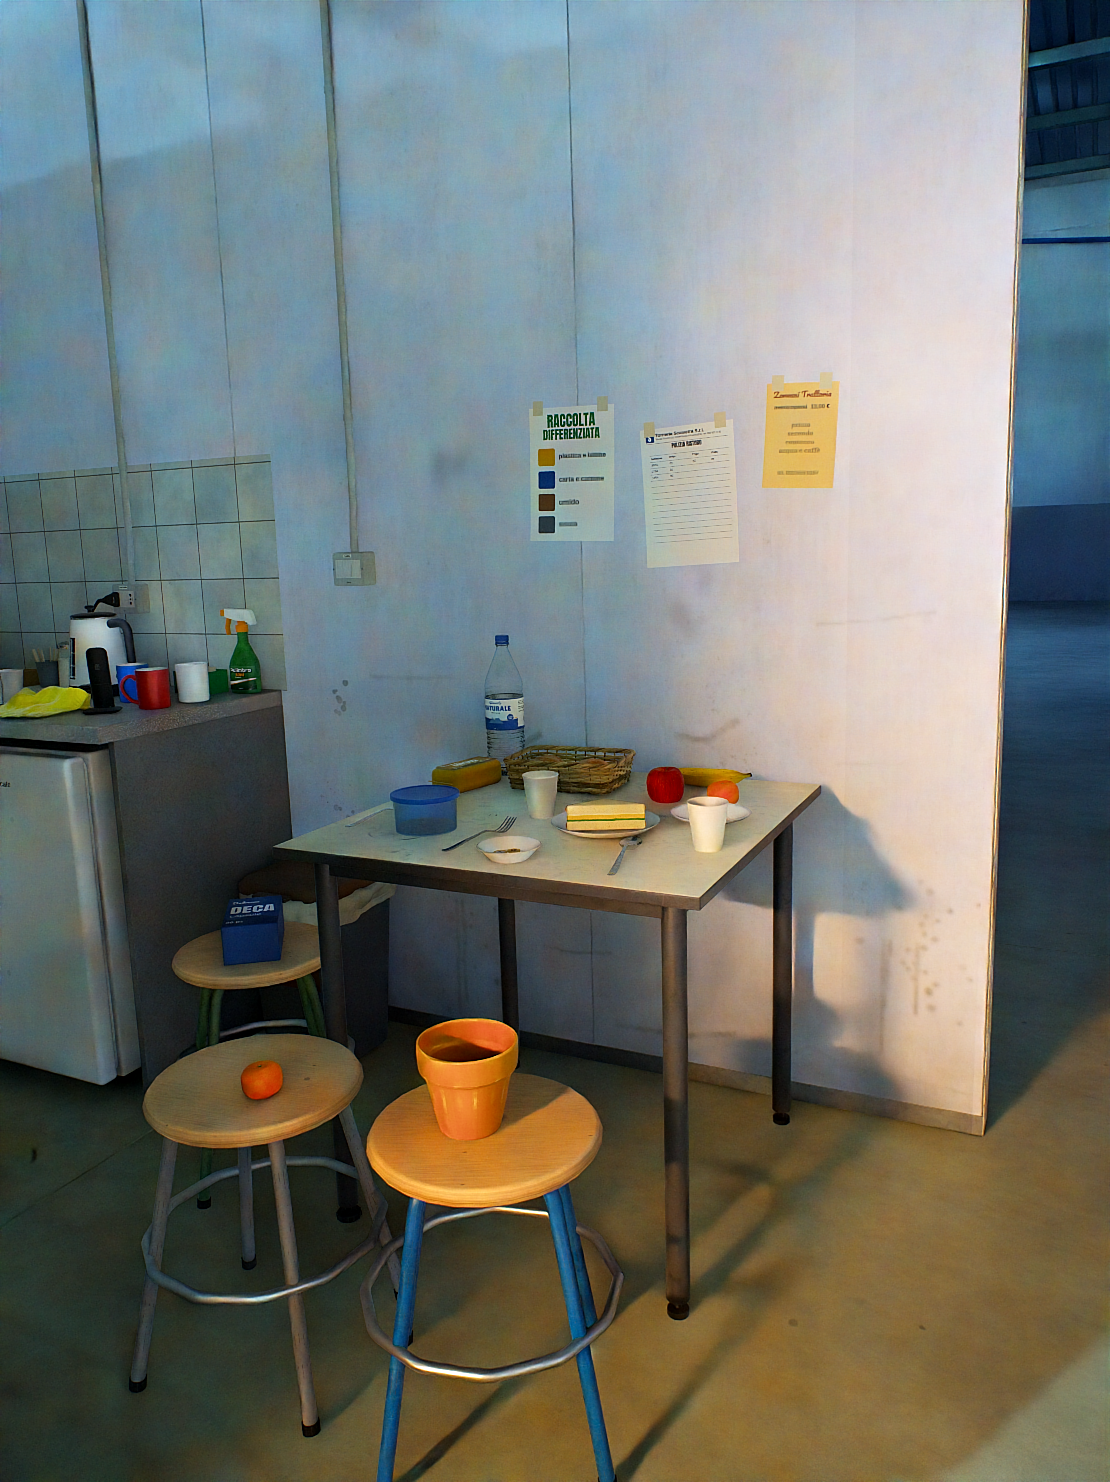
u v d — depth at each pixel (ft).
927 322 6.927
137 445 9.991
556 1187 4.678
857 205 6.993
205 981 6.974
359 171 8.524
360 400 8.866
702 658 7.956
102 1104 8.457
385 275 8.575
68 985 8.426
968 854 7.362
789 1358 5.618
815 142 7.039
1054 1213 6.739
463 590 8.739
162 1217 5.451
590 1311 5.769
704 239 7.451
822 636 7.549
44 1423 5.336
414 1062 8.999
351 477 8.948
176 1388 5.540
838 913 7.826
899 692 7.384
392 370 8.690
